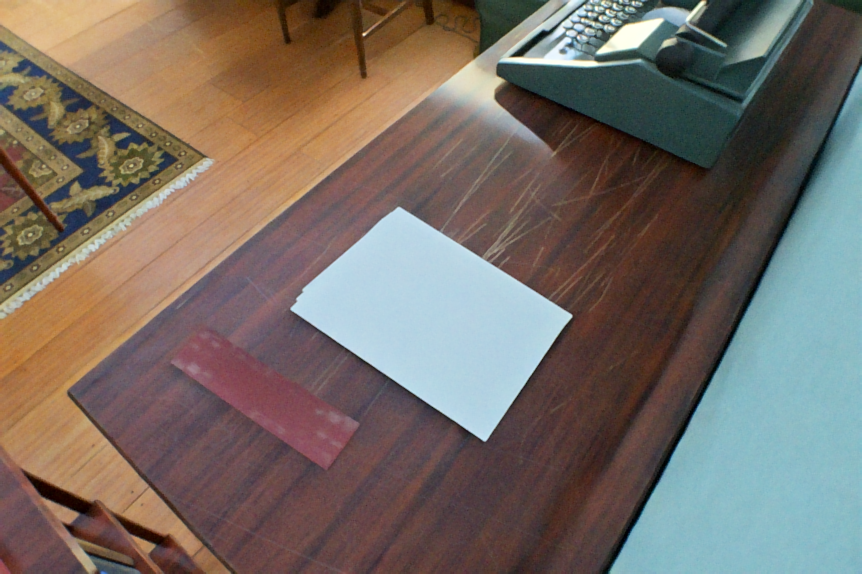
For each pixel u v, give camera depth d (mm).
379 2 2361
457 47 2140
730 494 236
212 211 1648
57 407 1283
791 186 592
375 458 426
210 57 2139
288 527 397
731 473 254
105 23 2330
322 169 1745
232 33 2240
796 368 253
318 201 588
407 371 464
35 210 1658
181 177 1726
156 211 1653
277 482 416
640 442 429
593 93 624
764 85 636
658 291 513
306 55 2128
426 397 450
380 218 572
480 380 458
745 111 567
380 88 1990
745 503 212
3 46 2243
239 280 528
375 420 444
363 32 1907
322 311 501
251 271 534
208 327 495
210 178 1732
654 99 580
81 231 1602
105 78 2079
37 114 1946
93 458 1210
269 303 512
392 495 410
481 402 447
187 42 2211
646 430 435
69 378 1329
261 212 1641
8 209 1664
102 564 640
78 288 1489
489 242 551
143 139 1842
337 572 379
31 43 2260
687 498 304
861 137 434
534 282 521
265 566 382
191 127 1884
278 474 420
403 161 622
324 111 1918
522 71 667
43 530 519
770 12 584
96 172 1752
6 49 2227
